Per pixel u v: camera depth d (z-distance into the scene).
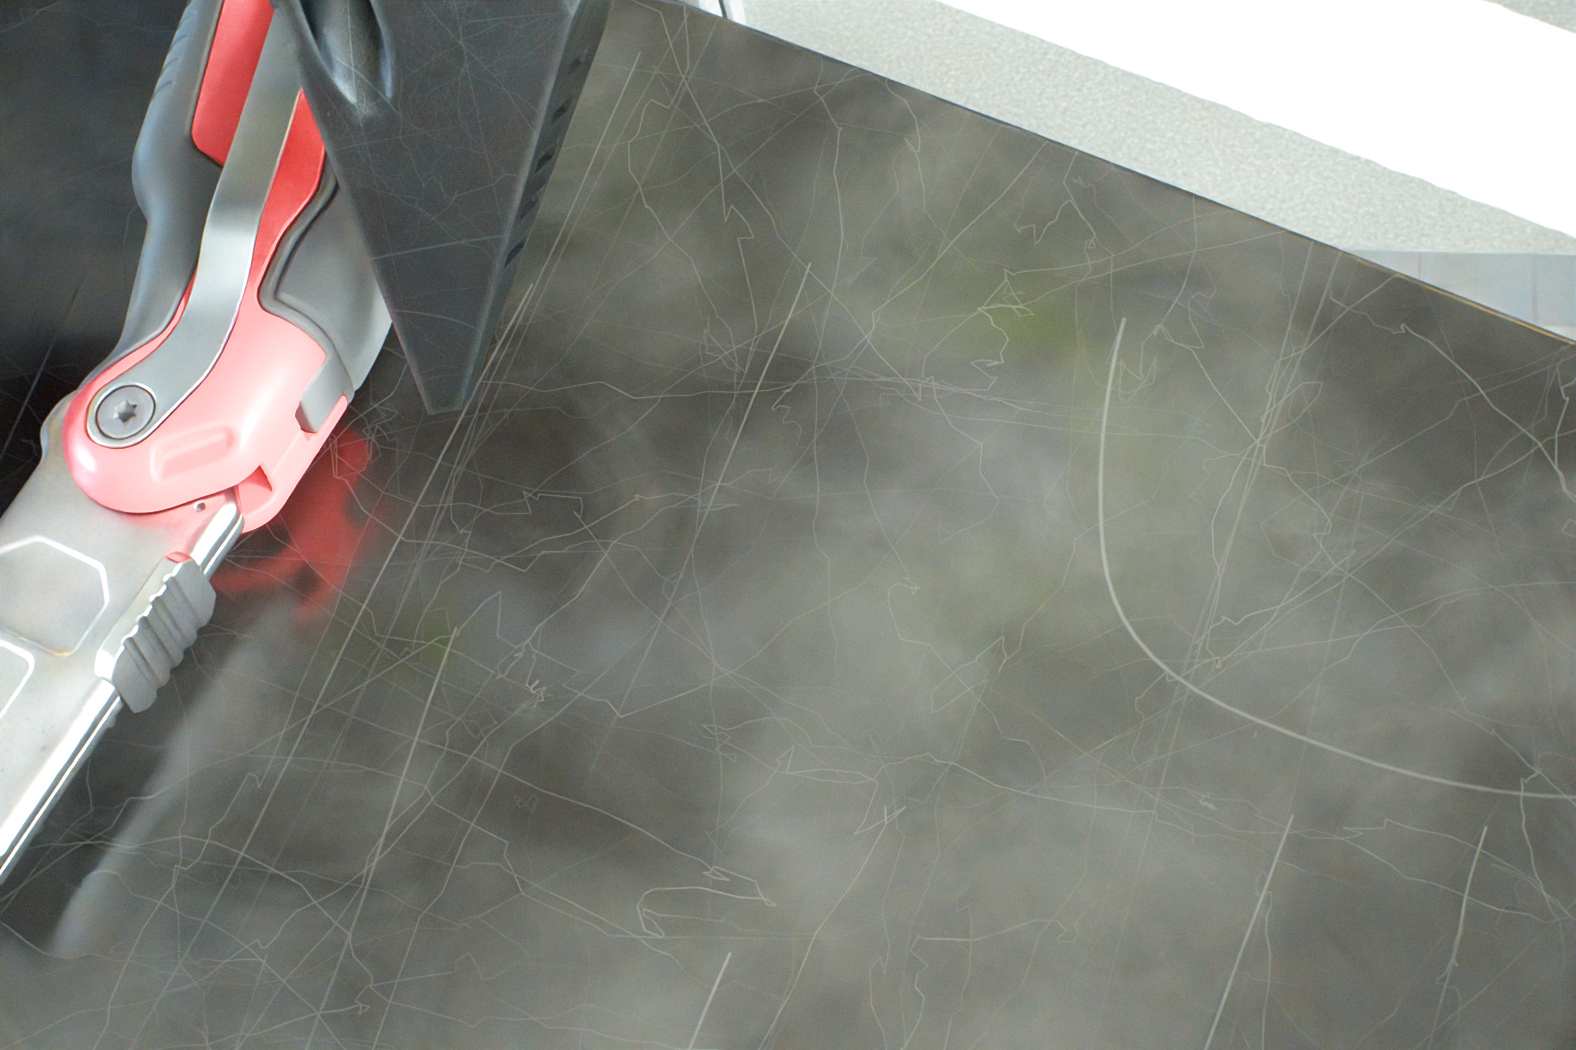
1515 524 0.395
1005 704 0.393
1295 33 1.576
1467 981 0.368
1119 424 0.410
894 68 1.600
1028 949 0.378
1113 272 0.421
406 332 0.402
